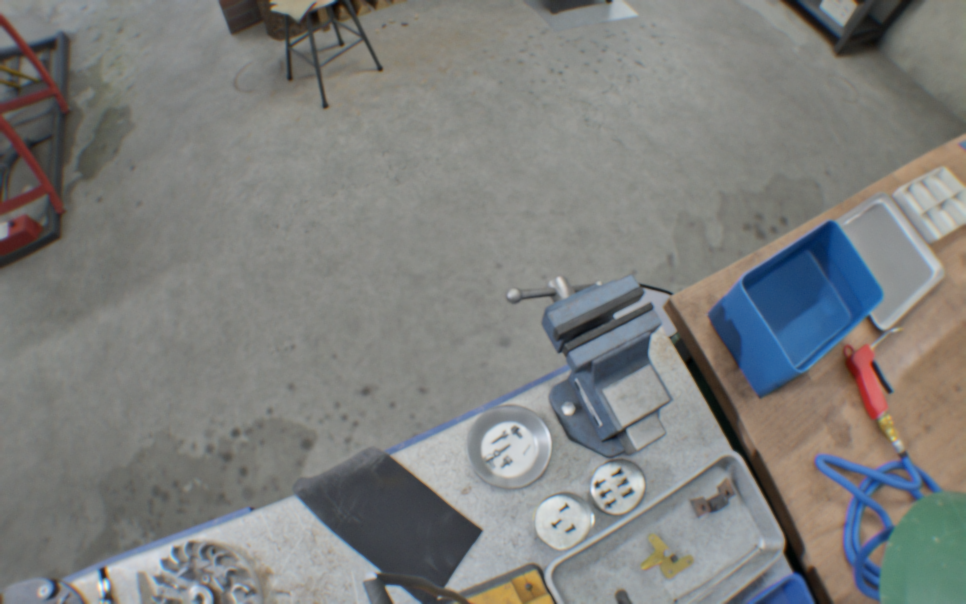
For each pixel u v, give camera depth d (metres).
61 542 1.386
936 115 2.295
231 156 2.057
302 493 0.676
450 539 0.655
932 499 0.282
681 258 1.855
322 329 1.739
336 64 2.278
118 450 1.536
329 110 2.149
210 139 2.105
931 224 0.876
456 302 1.781
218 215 1.932
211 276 1.821
